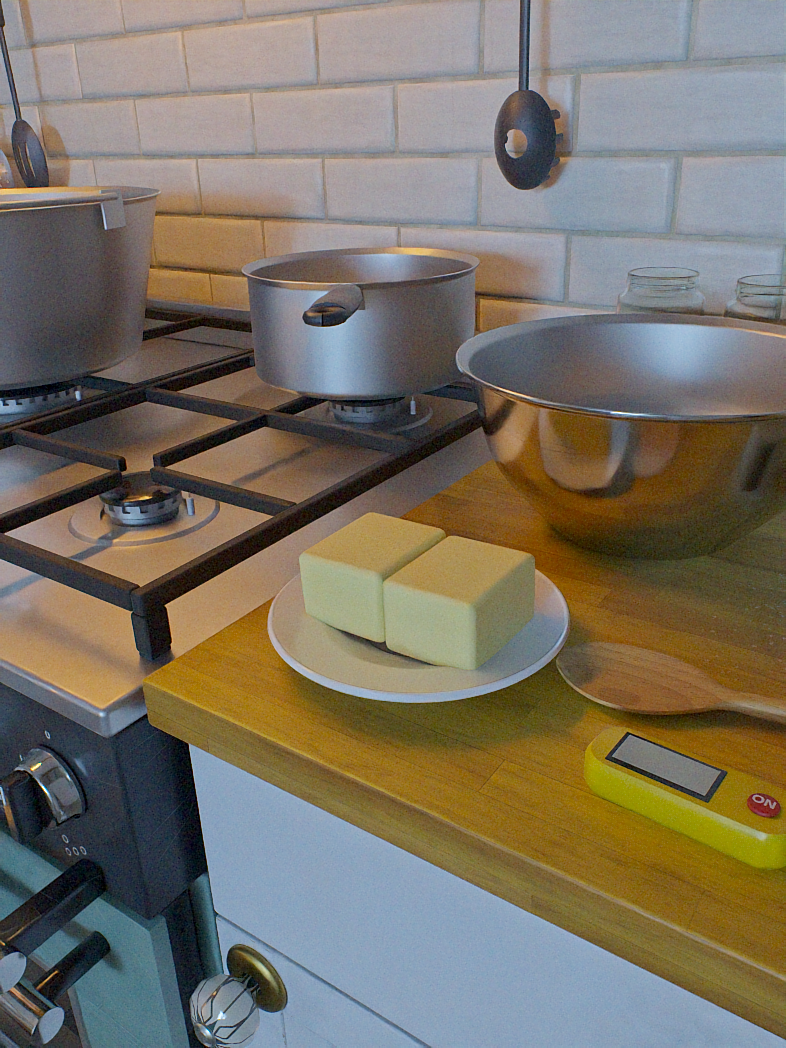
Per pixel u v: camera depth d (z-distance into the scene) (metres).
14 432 0.676
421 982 0.410
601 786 0.332
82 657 0.455
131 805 0.444
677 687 0.391
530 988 0.366
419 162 0.901
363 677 0.383
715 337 0.602
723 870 0.302
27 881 0.558
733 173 0.737
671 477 0.439
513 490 0.617
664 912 0.287
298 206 1.006
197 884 0.517
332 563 0.415
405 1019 0.429
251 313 0.754
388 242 0.955
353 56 0.898
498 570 0.402
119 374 0.981
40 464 0.722
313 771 0.364
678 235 0.785
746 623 0.448
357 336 0.692
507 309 0.903
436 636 0.391
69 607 0.503
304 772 0.368
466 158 0.873
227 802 0.451
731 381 0.598
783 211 0.726
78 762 0.454
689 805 0.311
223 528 0.596
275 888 0.454
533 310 0.887
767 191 0.728
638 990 0.330
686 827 0.313
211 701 0.400
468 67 0.835
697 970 0.283
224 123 1.024
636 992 0.331
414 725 0.380
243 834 0.453
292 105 0.962
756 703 0.369
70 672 0.442
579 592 0.482
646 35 0.737
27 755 0.474
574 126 0.802
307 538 0.578
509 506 0.592
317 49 0.925
